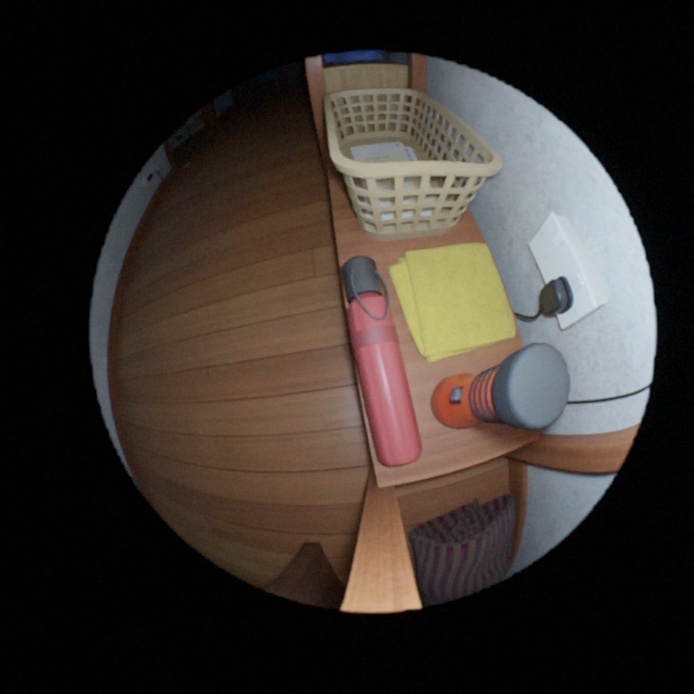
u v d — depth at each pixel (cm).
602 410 17.9
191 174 77.4
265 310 53.6
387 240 36.8
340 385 48.7
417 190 25.8
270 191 65.3
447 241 36.8
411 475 27.6
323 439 45.7
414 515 40.4
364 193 26.1
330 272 55.7
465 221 38.1
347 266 30.9
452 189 25.9
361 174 21.6
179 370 49.9
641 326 10.6
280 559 35.5
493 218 38.5
